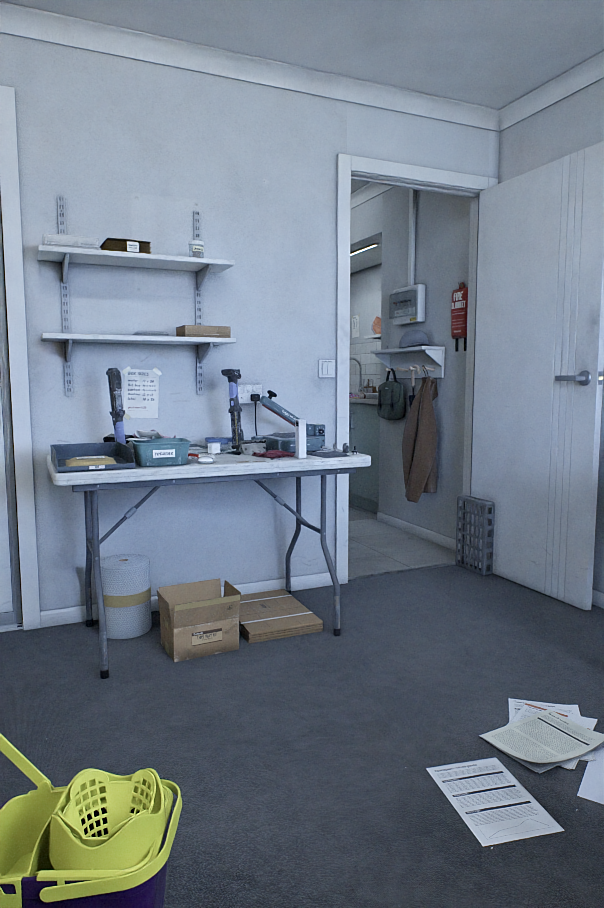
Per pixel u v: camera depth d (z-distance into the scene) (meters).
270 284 2.958
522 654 2.416
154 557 2.866
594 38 2.606
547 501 3.031
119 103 2.616
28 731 1.889
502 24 2.503
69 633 2.625
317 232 3.027
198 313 2.824
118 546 2.796
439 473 4.021
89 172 2.596
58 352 2.617
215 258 2.841
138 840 1.005
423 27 2.523
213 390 2.899
